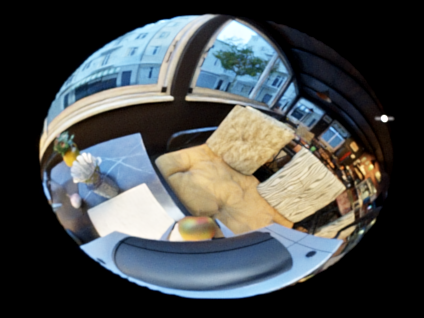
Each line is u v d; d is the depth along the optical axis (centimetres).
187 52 31.0
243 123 61.9
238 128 64.0
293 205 45.8
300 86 210.2
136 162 29.5
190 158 70.8
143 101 49.8
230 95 110.9
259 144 58.6
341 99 87.7
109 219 12.1
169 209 22.5
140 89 47.2
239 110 64.1
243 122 61.8
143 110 58.2
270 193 55.7
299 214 42.4
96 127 36.6
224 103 110.6
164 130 90.5
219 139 73.9
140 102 48.8
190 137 128.7
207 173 65.7
